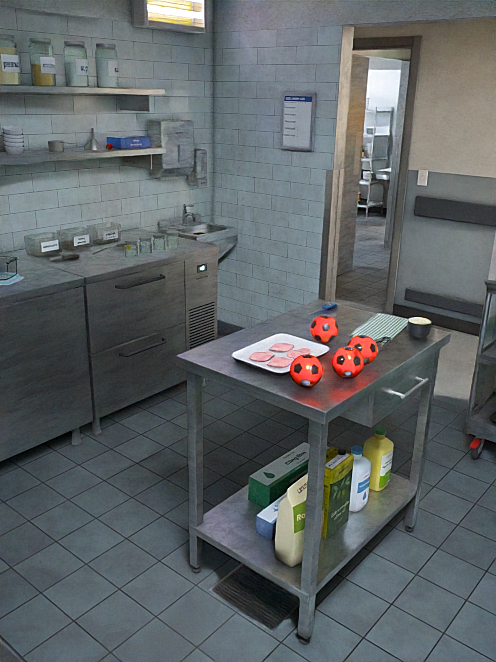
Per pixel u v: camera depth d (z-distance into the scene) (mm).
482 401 3599
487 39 4311
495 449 3317
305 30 3716
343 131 3821
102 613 2220
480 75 4399
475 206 4626
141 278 3257
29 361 2856
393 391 2135
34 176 3413
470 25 4357
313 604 2066
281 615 2229
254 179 4247
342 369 1921
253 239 4389
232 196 4411
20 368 2828
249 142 4194
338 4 3542
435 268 4984
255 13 3906
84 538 2589
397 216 5066
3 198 3307
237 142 4259
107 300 3119
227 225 4511
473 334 4910
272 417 3593
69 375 3050
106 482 2963
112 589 2328
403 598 2317
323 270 4073
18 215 3396
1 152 3208
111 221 3884
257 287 4480
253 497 2468
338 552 2219
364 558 2513
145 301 3318
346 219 6307
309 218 4042
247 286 4539
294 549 2112
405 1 3300
